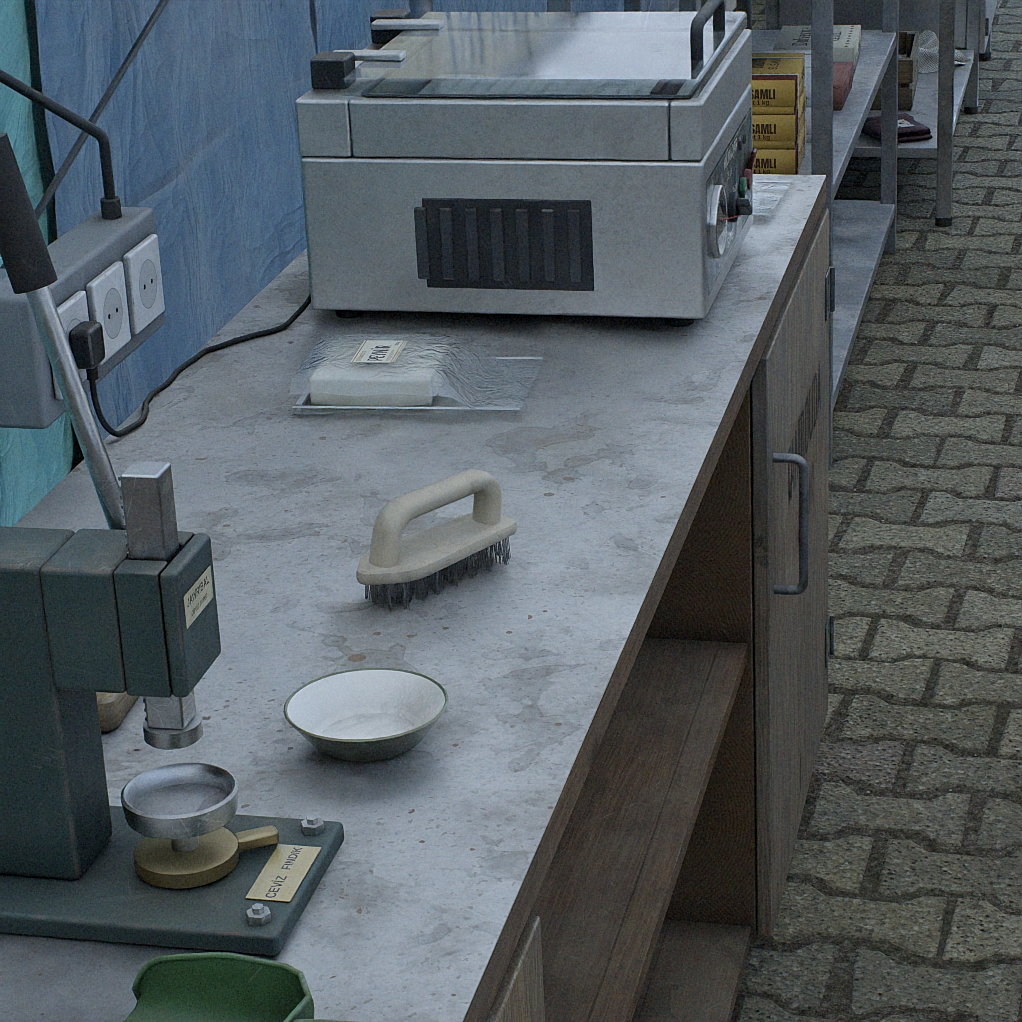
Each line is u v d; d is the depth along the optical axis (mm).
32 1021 1523
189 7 3542
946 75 5992
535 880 1691
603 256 2695
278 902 1609
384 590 2072
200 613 1585
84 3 3133
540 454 2383
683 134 2626
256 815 1751
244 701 1919
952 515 4429
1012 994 3029
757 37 5757
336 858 1690
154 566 1550
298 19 3986
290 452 2419
